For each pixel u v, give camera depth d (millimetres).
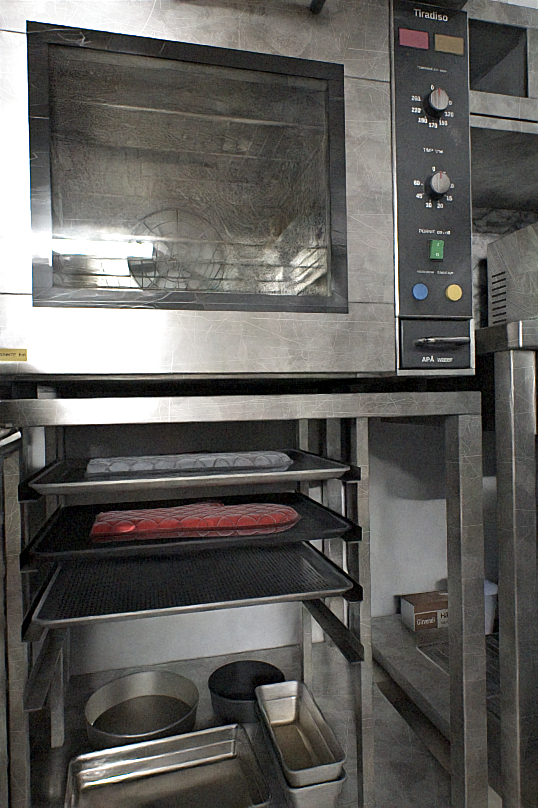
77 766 871
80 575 913
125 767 891
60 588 845
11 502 682
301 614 1095
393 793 846
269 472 755
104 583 870
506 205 1515
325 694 1134
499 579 798
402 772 893
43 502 1252
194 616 1337
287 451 1093
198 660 1293
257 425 1375
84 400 657
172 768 908
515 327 746
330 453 1349
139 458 823
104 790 863
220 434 1352
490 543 1540
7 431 366
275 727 978
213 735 940
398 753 941
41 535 775
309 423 1409
